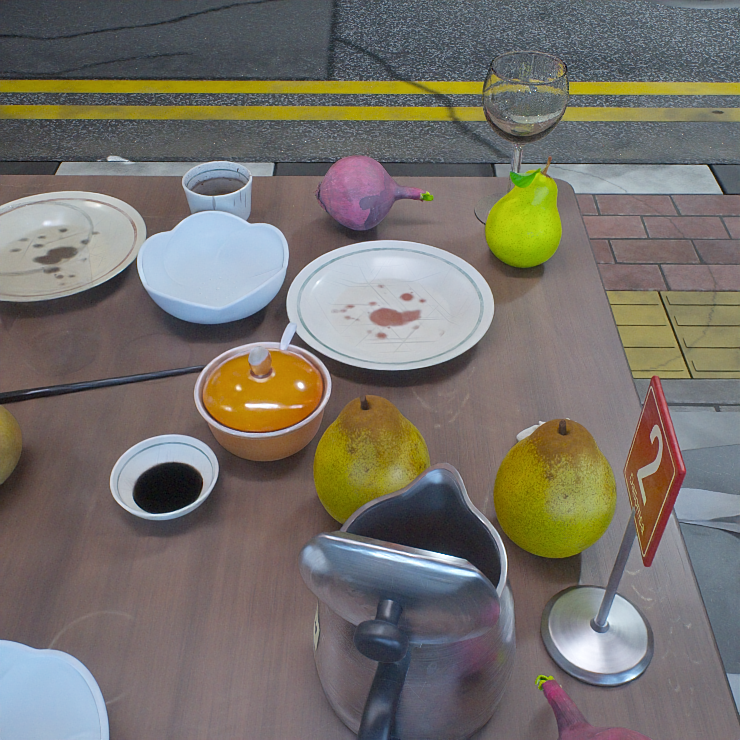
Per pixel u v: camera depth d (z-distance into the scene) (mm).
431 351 717
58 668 492
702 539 936
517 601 560
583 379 713
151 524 605
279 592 565
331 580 374
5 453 600
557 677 522
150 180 942
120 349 740
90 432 669
